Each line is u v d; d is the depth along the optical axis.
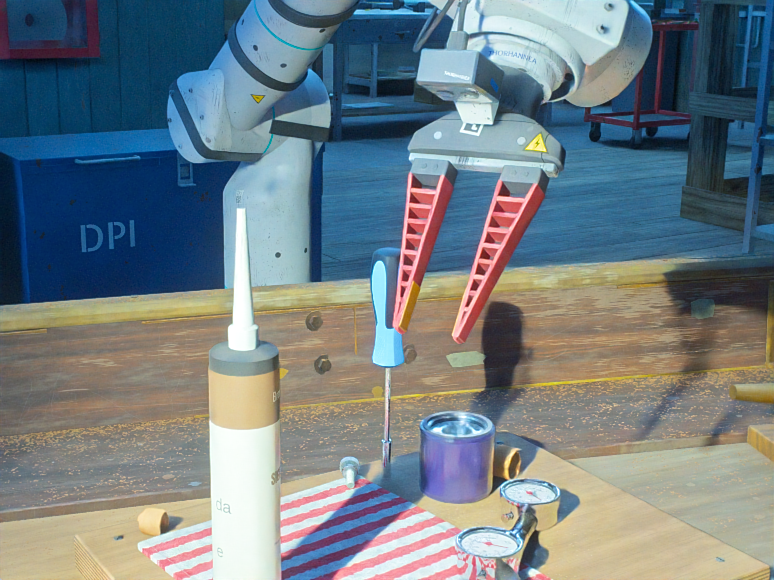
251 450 0.826
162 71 5.455
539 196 0.783
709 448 1.301
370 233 5.257
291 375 1.419
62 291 3.570
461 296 1.450
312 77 1.626
